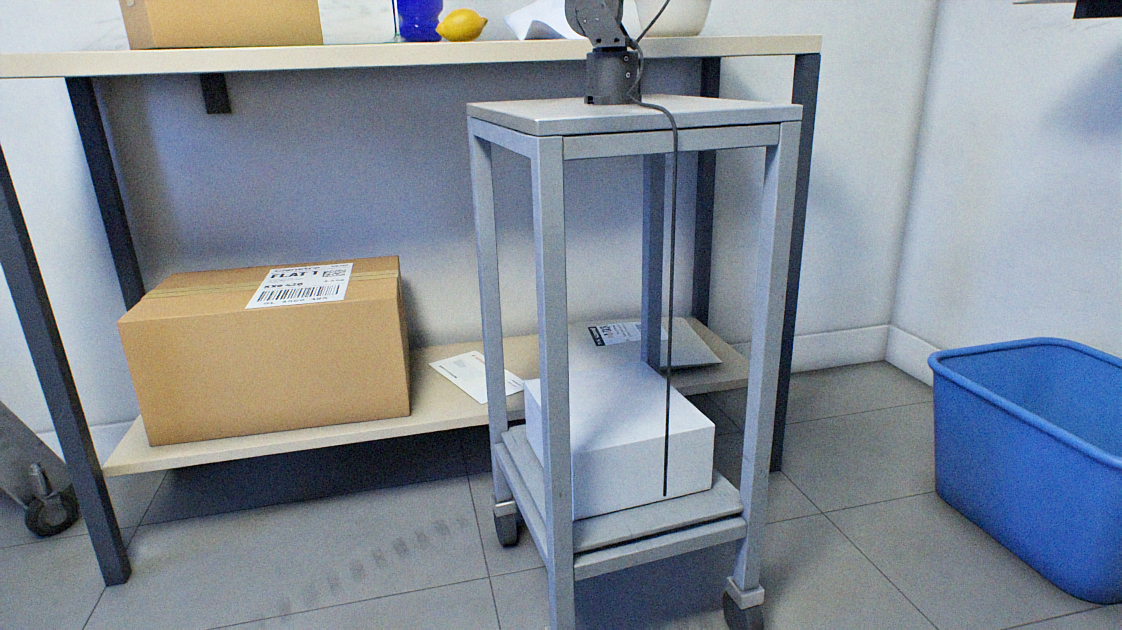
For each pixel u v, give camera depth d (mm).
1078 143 1249
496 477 1109
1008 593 1023
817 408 1576
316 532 1208
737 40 1037
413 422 1164
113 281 1315
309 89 1284
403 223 1408
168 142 1258
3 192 880
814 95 1096
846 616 990
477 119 882
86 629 1012
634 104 790
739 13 1425
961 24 1470
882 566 1084
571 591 825
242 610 1037
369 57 927
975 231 1493
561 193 657
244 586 1085
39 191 1236
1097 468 918
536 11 1089
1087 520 953
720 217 1571
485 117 827
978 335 1516
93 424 1396
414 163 1373
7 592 1091
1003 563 1082
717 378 1288
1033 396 1289
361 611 1028
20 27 1151
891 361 1785
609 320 1462
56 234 1266
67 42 1172
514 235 1472
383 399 1163
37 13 1149
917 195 1648
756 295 794
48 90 1189
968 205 1504
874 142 1600
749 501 871
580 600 1036
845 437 1453
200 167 1284
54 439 1376
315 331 1099
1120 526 927
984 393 1075
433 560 1131
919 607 1002
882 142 1605
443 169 1390
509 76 1360
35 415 1364
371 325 1115
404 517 1241
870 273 1721
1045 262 1338
